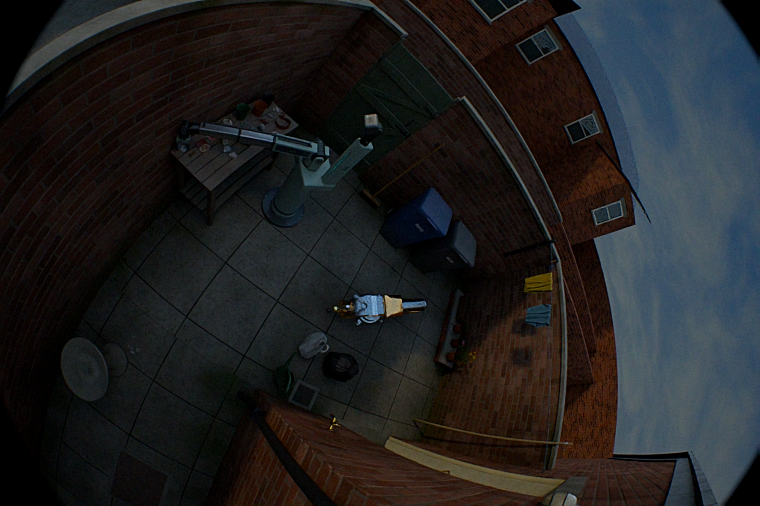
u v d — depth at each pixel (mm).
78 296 668
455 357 3109
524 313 2962
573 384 7031
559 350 2247
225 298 1729
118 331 987
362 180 3214
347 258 2736
